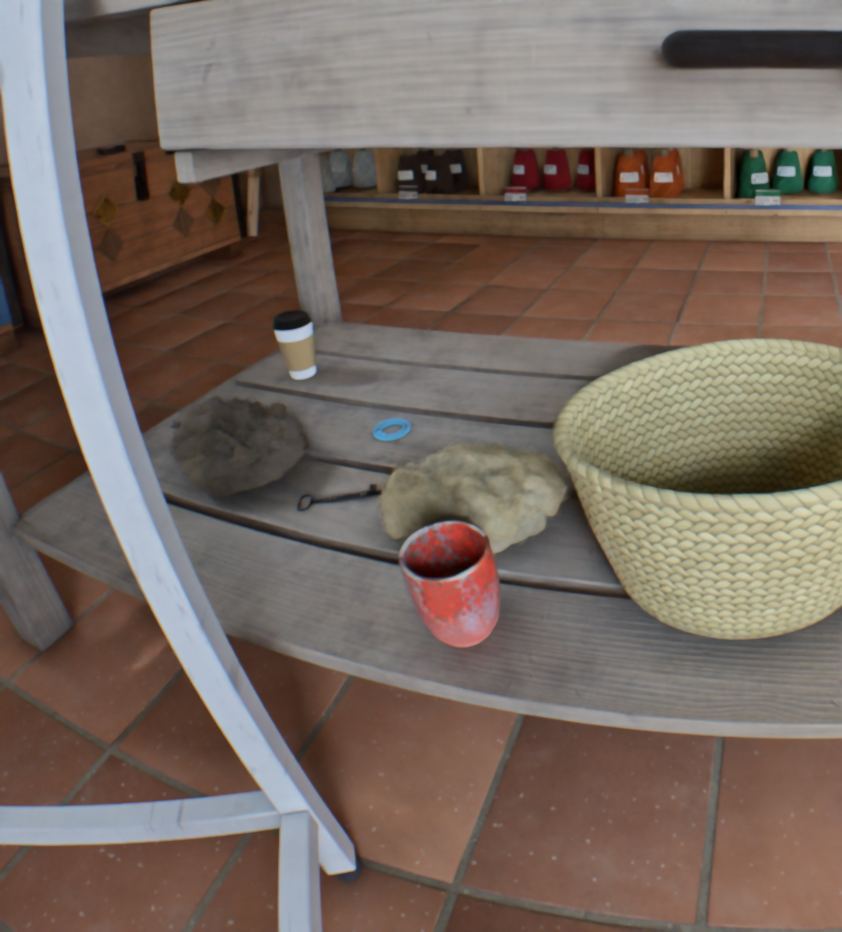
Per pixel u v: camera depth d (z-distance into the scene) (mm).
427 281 1900
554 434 502
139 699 431
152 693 445
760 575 441
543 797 454
